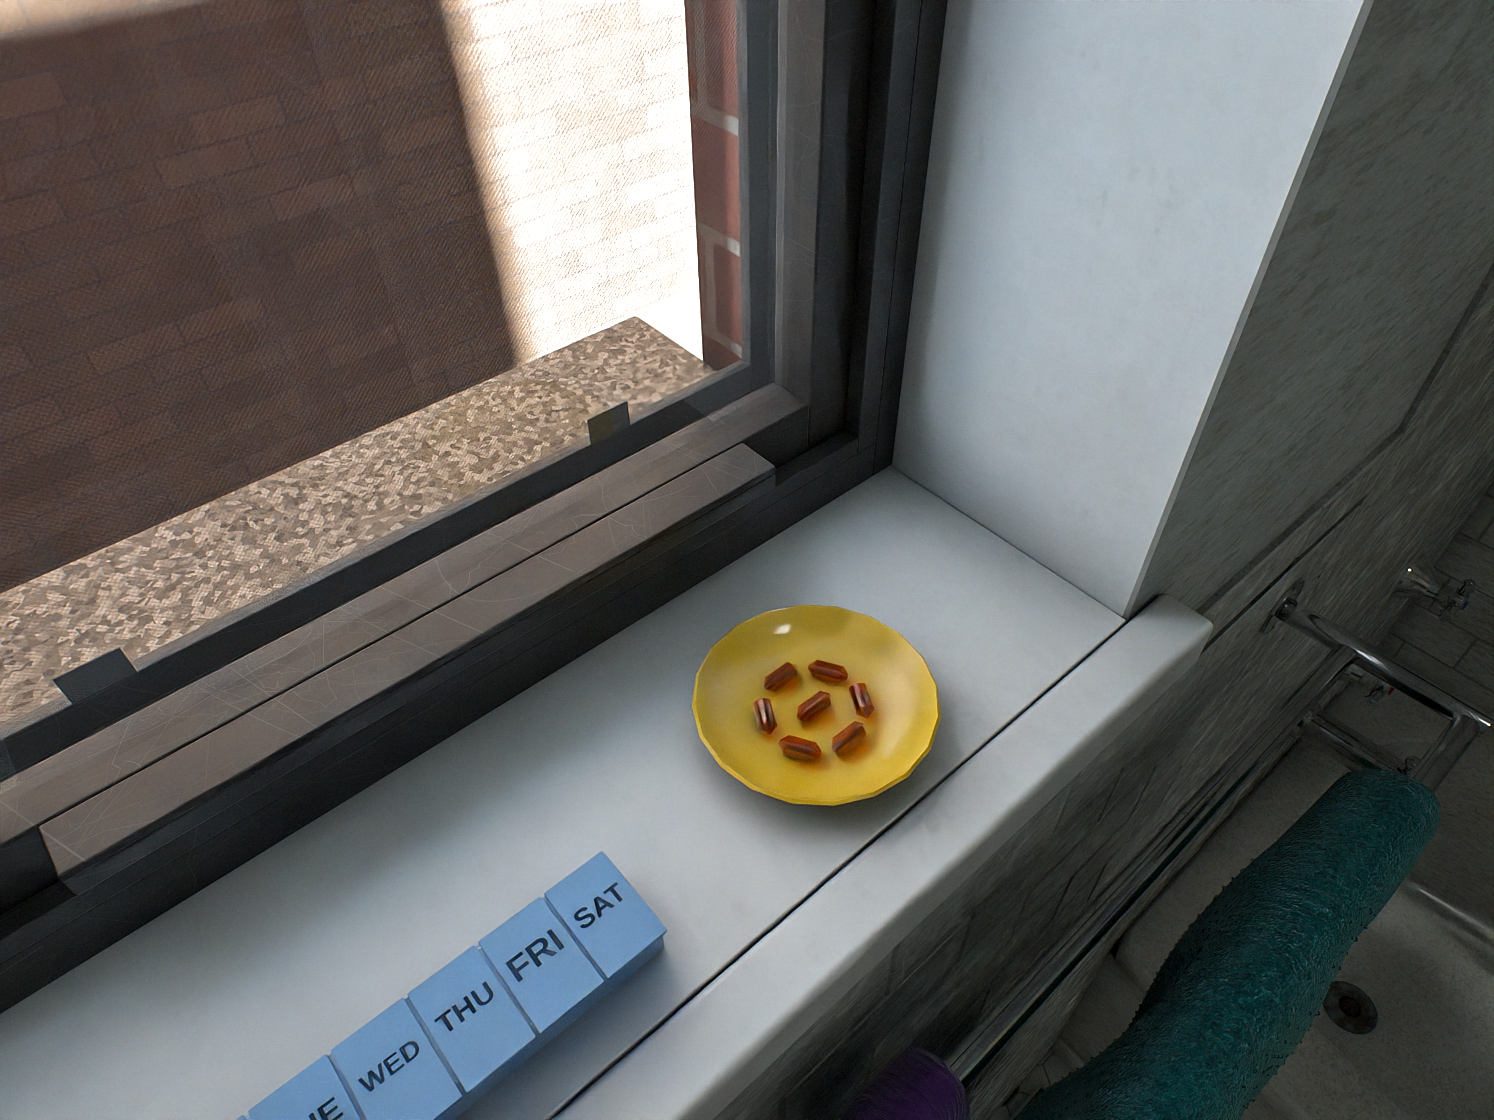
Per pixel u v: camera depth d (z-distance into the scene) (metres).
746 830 0.384
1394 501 0.820
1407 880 1.707
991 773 0.402
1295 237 0.337
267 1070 0.324
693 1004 0.338
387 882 0.370
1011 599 0.470
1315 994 0.526
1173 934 1.320
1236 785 0.609
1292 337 0.397
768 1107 0.496
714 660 0.427
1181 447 0.393
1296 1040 0.546
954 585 0.477
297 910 0.363
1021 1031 1.129
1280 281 0.351
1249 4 0.300
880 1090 0.494
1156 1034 0.514
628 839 0.382
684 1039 0.330
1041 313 0.415
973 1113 1.285
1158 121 0.338
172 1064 0.326
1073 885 0.783
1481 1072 1.504
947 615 0.463
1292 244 0.339
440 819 0.389
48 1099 0.319
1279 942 0.527
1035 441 0.452
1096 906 0.552
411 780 0.402
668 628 0.459
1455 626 1.528
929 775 0.401
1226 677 0.730
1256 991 0.507
